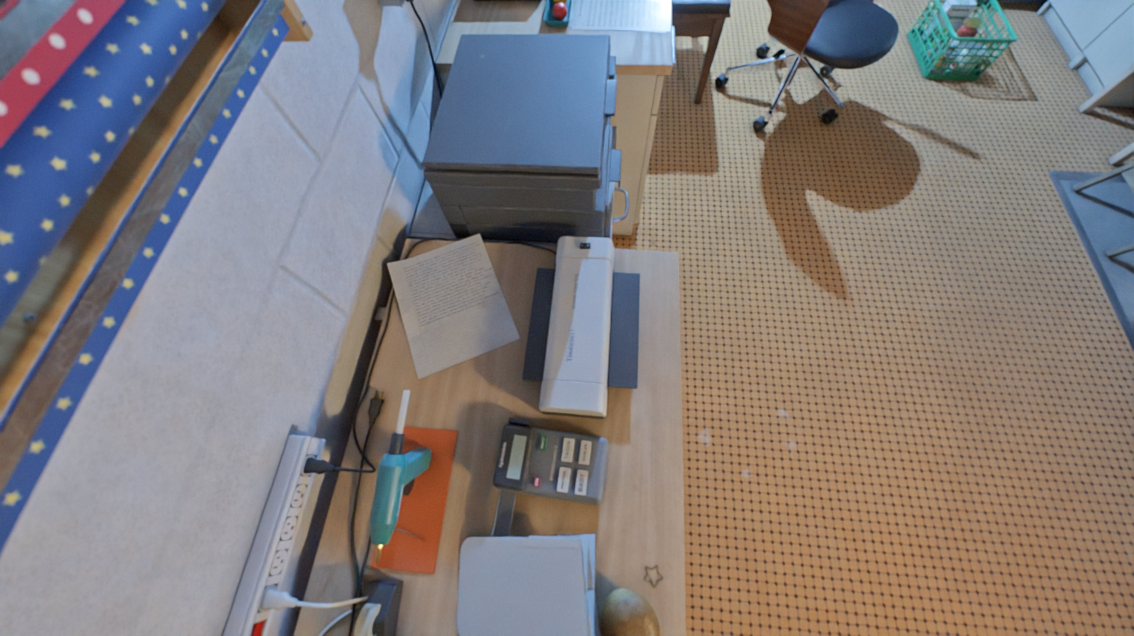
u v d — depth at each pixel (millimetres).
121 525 436
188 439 507
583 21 1171
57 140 302
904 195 1807
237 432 579
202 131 391
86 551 405
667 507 709
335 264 773
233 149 545
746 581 1263
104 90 328
